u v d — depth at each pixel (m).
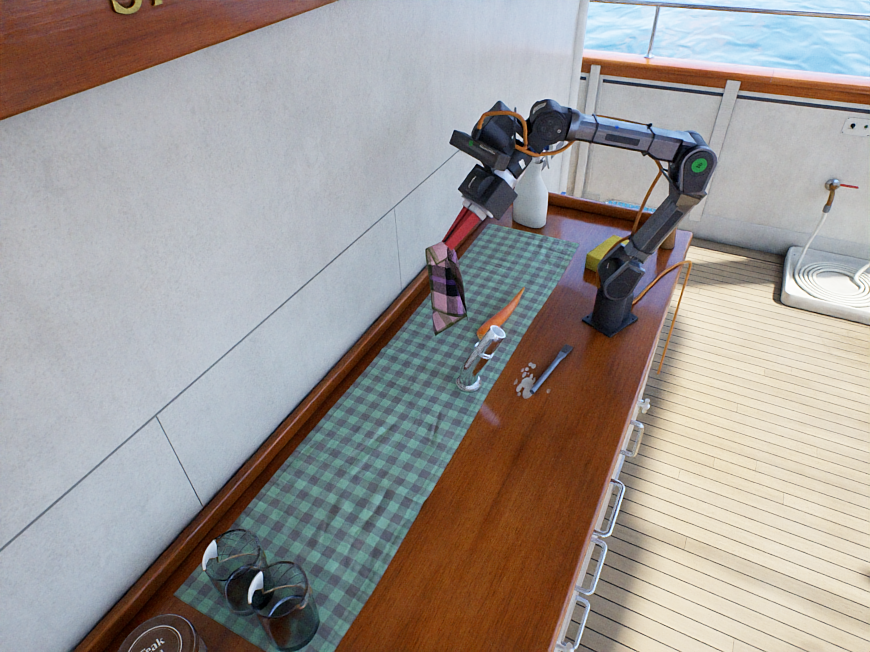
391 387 1.172
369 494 0.981
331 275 1.084
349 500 0.973
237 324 0.881
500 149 1.028
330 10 0.876
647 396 2.340
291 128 0.870
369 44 0.985
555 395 1.144
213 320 0.834
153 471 0.819
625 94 2.973
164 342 0.765
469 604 0.837
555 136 1.004
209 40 0.681
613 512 1.073
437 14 1.158
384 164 1.133
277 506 0.968
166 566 0.865
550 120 0.987
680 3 2.705
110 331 0.688
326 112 0.933
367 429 1.090
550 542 0.907
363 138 1.045
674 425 2.223
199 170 0.739
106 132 0.618
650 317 1.319
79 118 0.589
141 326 0.725
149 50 0.618
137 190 0.669
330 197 1.005
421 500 0.963
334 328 1.145
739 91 2.735
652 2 2.752
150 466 0.811
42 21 0.521
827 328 2.626
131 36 0.597
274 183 0.869
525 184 1.576
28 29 0.513
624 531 1.892
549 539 0.911
